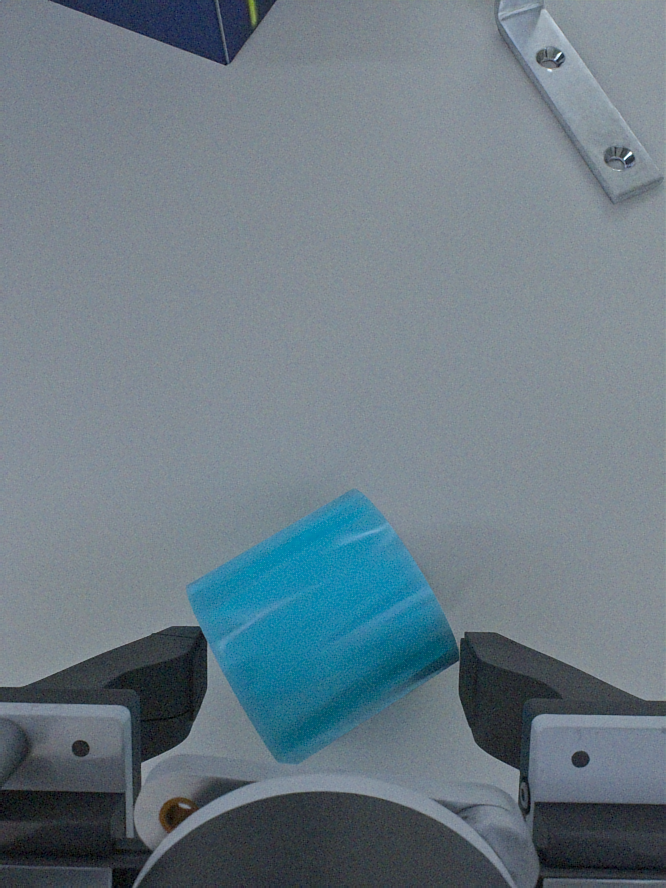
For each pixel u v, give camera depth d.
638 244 0.267
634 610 0.221
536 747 0.121
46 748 0.122
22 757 0.120
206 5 0.279
